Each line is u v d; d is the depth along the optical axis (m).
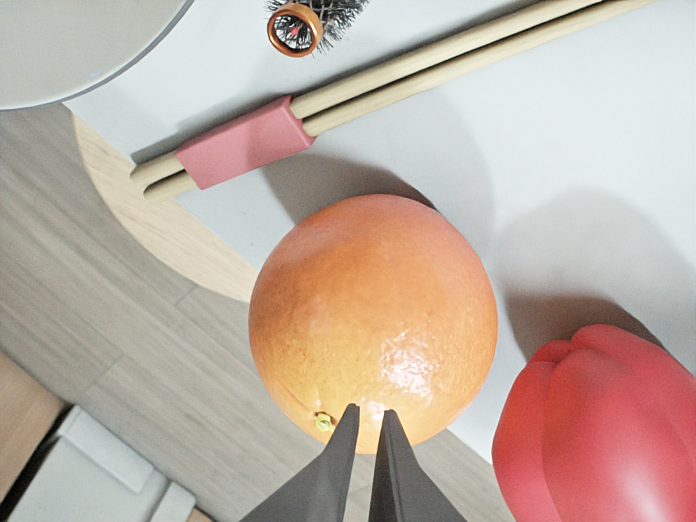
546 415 0.311
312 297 0.290
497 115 0.305
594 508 0.300
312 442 1.704
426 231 0.302
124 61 0.224
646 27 0.271
